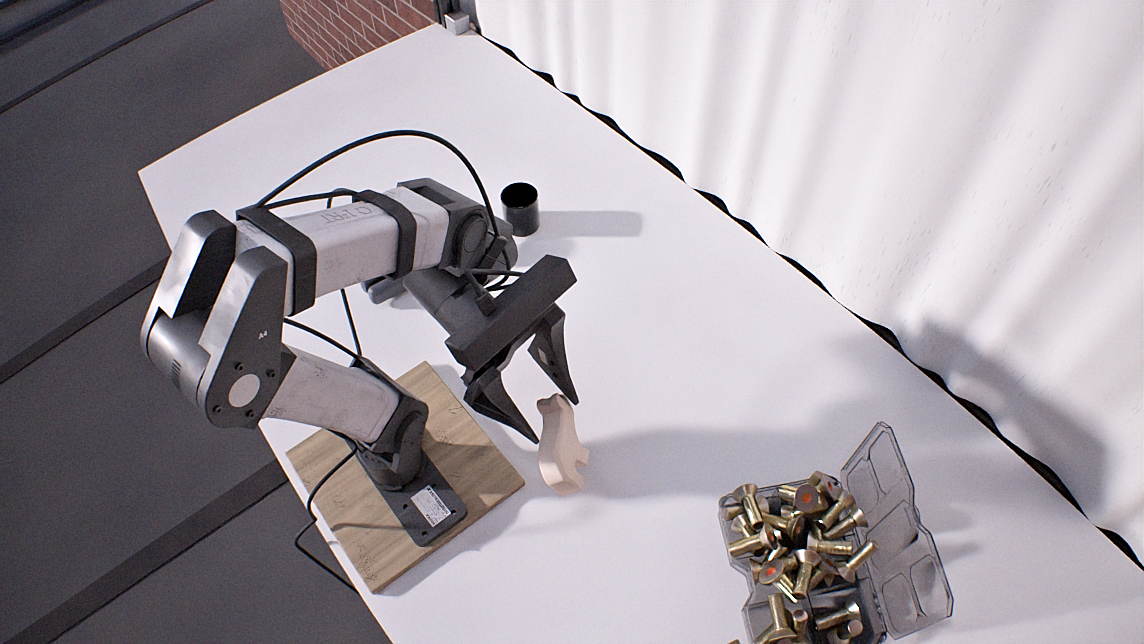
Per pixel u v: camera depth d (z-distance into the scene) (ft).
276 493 5.041
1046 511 2.385
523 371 2.821
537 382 2.790
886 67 2.199
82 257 6.566
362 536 2.351
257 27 9.298
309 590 4.589
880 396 2.733
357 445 2.247
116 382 5.617
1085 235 1.868
